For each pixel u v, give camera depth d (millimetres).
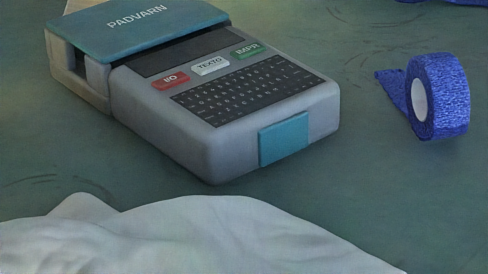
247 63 760
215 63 754
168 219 621
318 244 631
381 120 778
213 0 937
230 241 620
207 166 695
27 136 756
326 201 696
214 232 617
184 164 715
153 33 784
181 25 795
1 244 594
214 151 688
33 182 710
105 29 789
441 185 713
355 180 716
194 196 637
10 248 592
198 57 765
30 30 888
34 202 692
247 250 625
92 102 784
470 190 708
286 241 633
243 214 636
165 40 782
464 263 647
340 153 742
